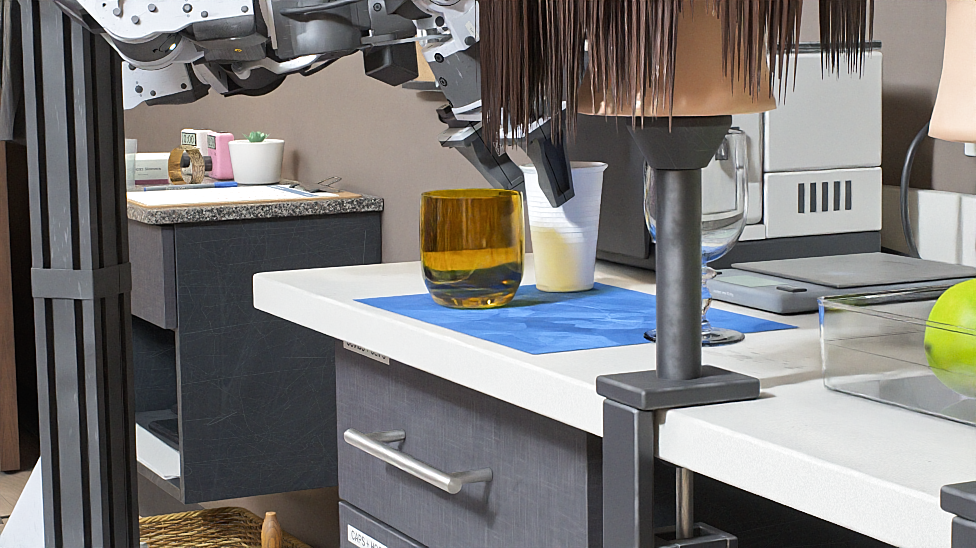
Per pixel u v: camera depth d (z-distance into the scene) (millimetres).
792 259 1615
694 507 1381
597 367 1250
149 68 1553
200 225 2797
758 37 1030
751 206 1663
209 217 2791
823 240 1698
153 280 2828
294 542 3181
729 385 1127
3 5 4191
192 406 2821
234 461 2857
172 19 1483
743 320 1426
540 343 1340
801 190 1682
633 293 1572
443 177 2711
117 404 1751
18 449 4551
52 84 1698
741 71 1085
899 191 1784
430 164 2747
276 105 3286
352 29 1506
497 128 1092
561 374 1229
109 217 1729
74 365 1725
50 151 1707
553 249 1573
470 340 1361
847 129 1696
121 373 1756
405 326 1438
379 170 2911
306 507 3290
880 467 965
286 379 2878
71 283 1714
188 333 2807
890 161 1825
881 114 1710
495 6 1088
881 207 1721
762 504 1405
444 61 1522
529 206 1584
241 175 3153
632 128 1050
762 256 1673
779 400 1135
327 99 3078
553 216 1567
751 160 1658
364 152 2958
